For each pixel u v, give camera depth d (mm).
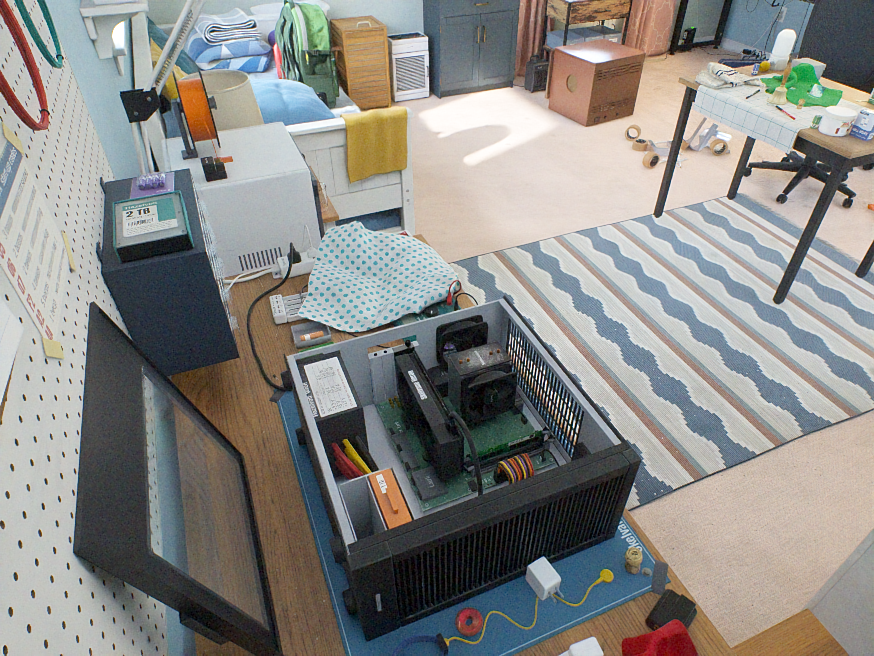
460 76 4689
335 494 755
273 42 3740
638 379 2315
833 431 2116
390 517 743
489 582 838
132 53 2767
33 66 584
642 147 3935
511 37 4657
